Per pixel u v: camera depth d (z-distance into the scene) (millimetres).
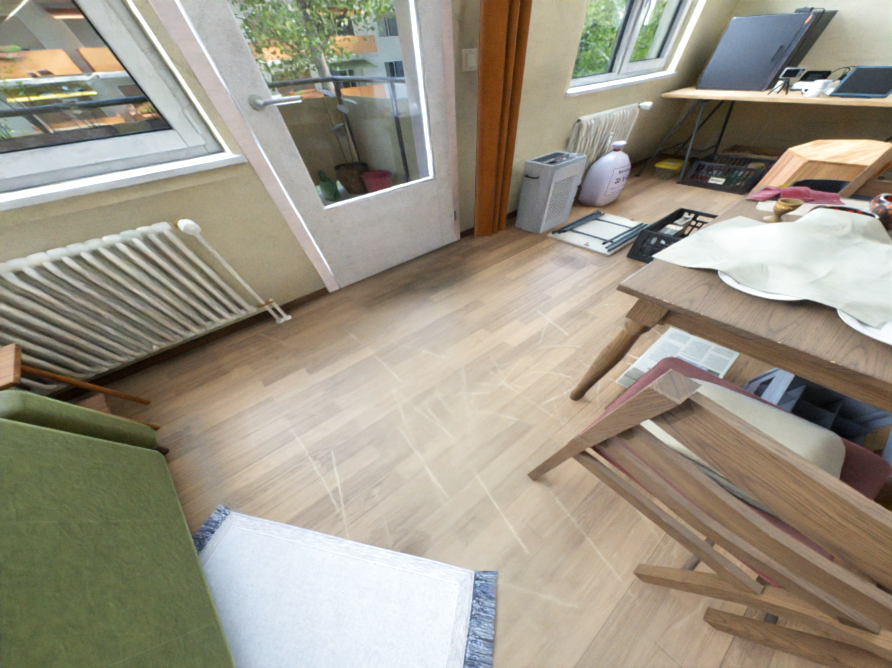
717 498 339
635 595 758
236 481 1009
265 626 744
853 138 2383
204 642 610
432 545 854
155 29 807
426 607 755
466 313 1576
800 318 514
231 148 1067
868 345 465
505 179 1810
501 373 1282
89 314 1098
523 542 849
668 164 2784
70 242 978
